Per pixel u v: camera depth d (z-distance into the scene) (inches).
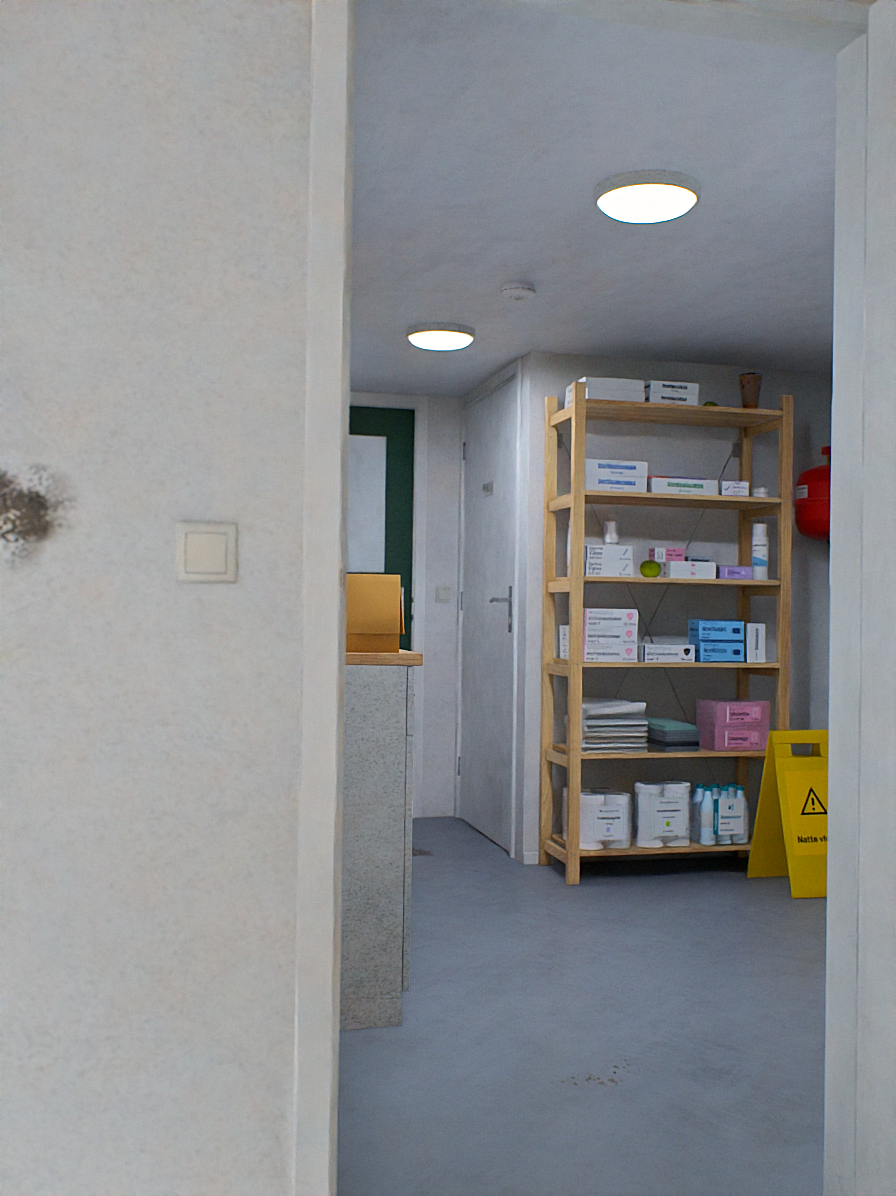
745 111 93.83
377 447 219.50
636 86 89.66
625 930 143.91
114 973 61.25
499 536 196.89
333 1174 65.73
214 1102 62.46
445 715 221.60
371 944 109.17
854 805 74.49
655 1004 116.91
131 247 61.75
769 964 130.84
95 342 61.26
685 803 172.94
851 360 76.52
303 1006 63.12
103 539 61.29
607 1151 84.91
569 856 167.53
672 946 137.32
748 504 180.24
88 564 61.09
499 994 119.23
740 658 175.21
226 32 63.06
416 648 219.75
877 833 70.21
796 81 88.41
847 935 75.80
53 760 60.59
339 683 64.29
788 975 126.96
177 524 61.93
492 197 114.27
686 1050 104.74
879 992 69.79
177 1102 61.99
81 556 61.01
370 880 109.19
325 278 63.72
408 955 110.09
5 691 60.04
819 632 193.69
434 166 106.49
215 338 62.79
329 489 63.68
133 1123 61.43
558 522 182.60
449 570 222.01
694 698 188.05
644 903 157.40
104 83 61.48
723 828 174.34
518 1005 115.99
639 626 185.81
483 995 118.84
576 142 100.55
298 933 63.11
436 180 109.96
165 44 62.26
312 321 63.53
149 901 61.72
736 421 182.99
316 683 63.43
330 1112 63.46
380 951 109.37
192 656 62.36
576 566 168.13
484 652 204.81
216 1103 62.49
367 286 146.56
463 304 154.50
